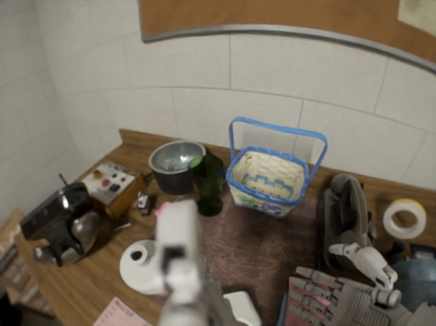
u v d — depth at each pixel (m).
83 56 0.596
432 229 0.298
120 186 0.439
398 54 0.243
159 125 0.653
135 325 0.212
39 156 0.814
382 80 0.304
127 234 0.383
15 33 0.449
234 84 0.466
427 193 0.348
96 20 0.471
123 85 0.607
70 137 1.037
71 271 0.274
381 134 0.372
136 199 0.475
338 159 0.467
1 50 0.411
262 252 0.350
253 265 0.326
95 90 0.686
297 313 0.178
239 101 0.490
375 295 0.100
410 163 0.364
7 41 0.424
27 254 0.270
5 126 0.559
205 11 0.356
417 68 0.243
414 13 0.173
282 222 0.413
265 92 0.448
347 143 0.430
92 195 0.406
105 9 0.435
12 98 0.567
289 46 0.359
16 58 0.516
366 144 0.406
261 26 0.340
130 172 0.489
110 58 0.555
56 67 0.716
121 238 0.372
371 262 0.113
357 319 0.099
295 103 0.433
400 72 0.272
